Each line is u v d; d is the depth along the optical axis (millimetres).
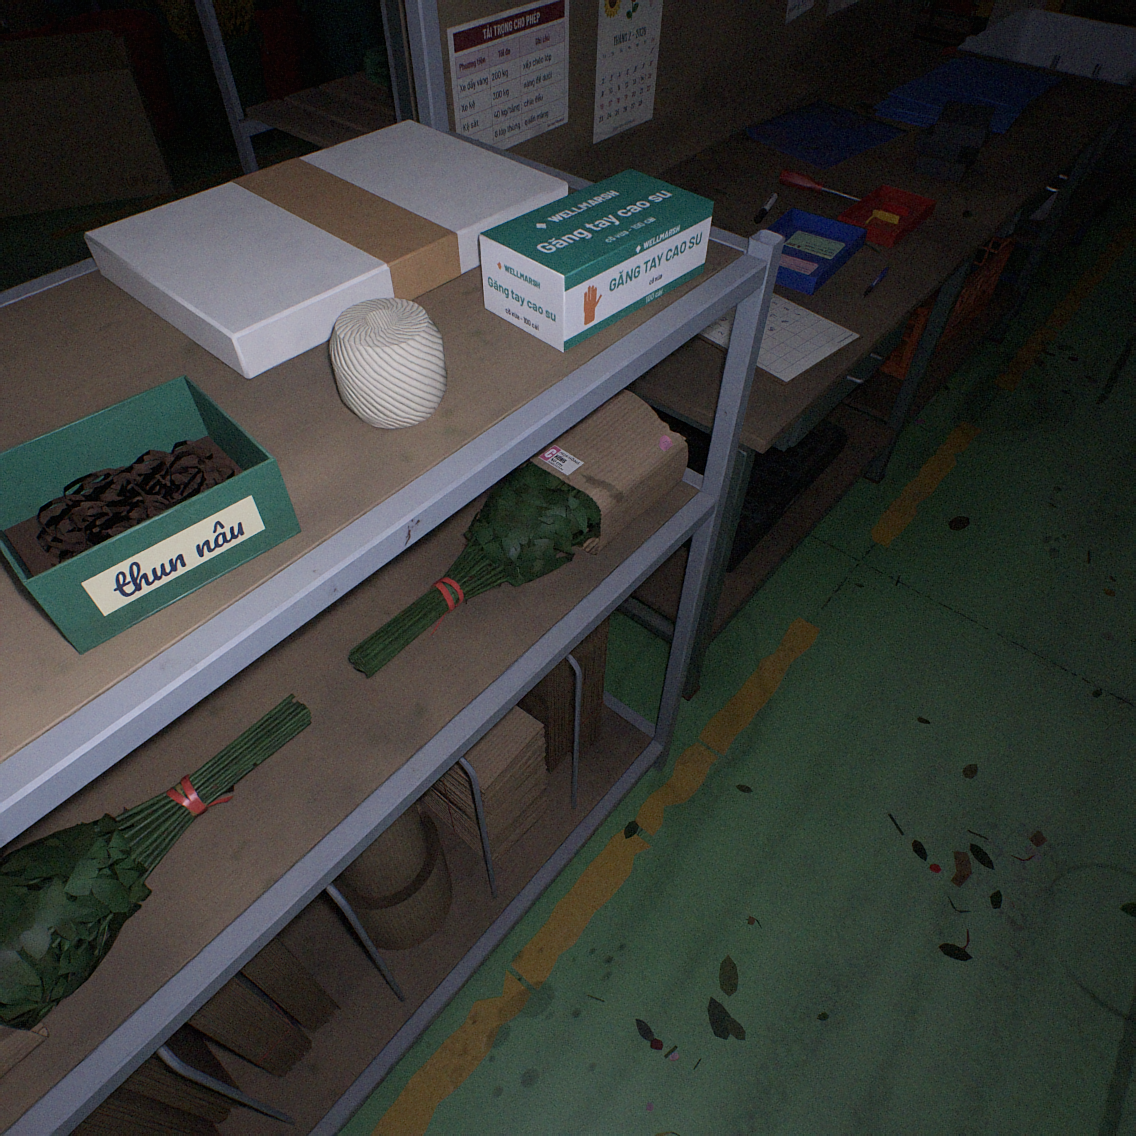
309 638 935
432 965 1365
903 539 2210
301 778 817
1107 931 1522
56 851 658
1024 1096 1344
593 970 1468
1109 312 3013
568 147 1578
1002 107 2100
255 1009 1053
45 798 446
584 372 697
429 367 608
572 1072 1361
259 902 734
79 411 654
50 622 510
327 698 881
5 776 439
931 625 2010
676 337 758
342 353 592
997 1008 1432
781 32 1962
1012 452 2462
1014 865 1605
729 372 956
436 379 622
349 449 625
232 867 756
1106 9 4339
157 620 511
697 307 770
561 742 1554
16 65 3065
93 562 462
